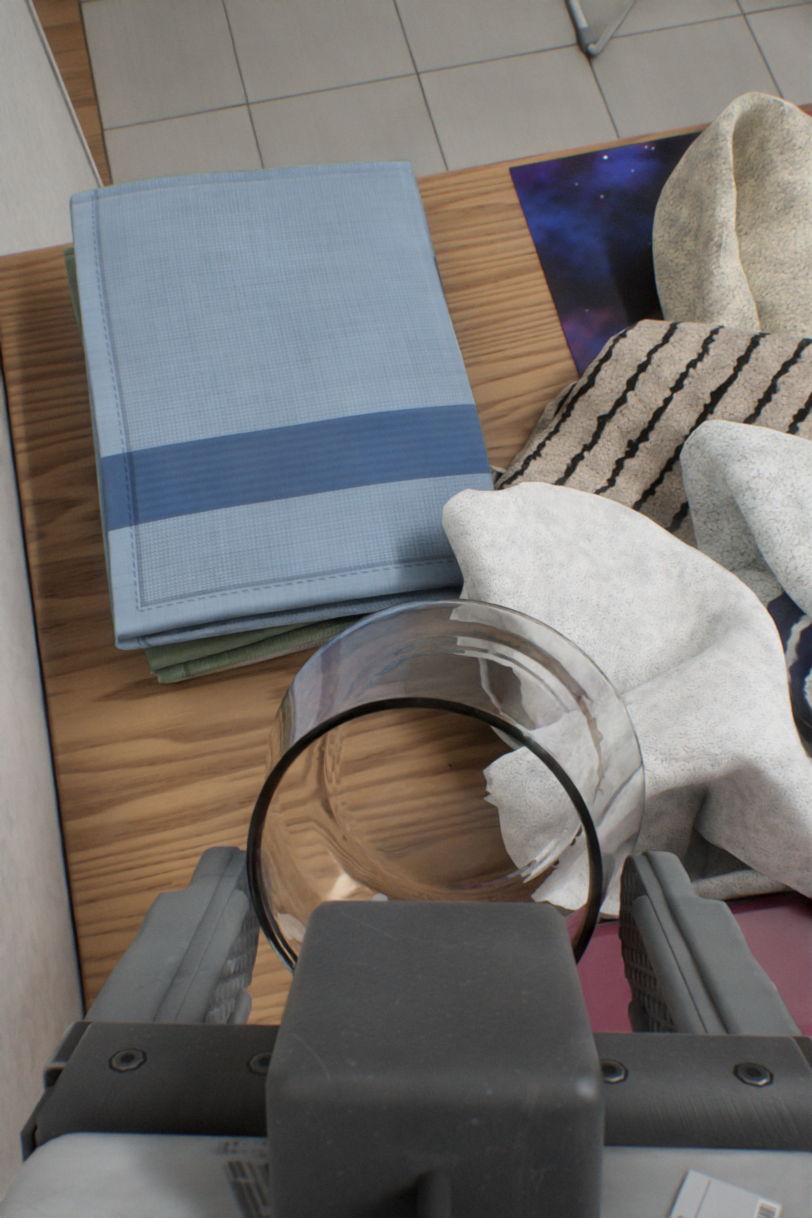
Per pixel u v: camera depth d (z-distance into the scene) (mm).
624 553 416
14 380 502
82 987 418
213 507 417
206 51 1745
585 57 1740
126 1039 131
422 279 460
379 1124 91
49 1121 117
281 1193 93
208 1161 108
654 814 390
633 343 457
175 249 459
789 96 1712
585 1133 90
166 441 428
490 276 522
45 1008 370
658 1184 105
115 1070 125
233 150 1676
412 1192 92
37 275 522
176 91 1716
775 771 326
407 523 414
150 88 1719
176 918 181
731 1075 123
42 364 505
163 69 1732
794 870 344
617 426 459
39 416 495
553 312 515
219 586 406
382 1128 91
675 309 498
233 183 475
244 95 1714
